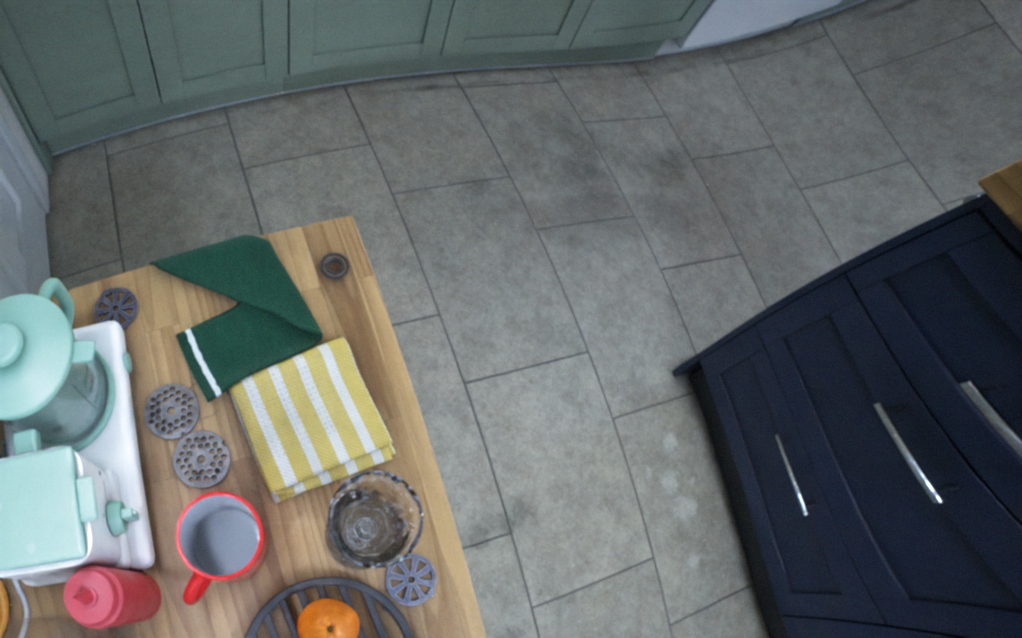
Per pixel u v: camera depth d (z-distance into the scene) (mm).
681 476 1625
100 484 576
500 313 1727
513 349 1704
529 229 1792
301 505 695
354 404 706
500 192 1820
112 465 658
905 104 1943
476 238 1780
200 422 714
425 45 1709
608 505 1608
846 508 1139
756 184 1868
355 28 1598
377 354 732
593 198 1827
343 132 1864
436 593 674
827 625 1248
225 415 716
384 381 725
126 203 1804
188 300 747
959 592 1010
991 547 950
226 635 664
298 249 762
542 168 1848
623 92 1948
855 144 1910
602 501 1611
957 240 885
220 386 713
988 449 916
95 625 512
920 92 1952
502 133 1877
